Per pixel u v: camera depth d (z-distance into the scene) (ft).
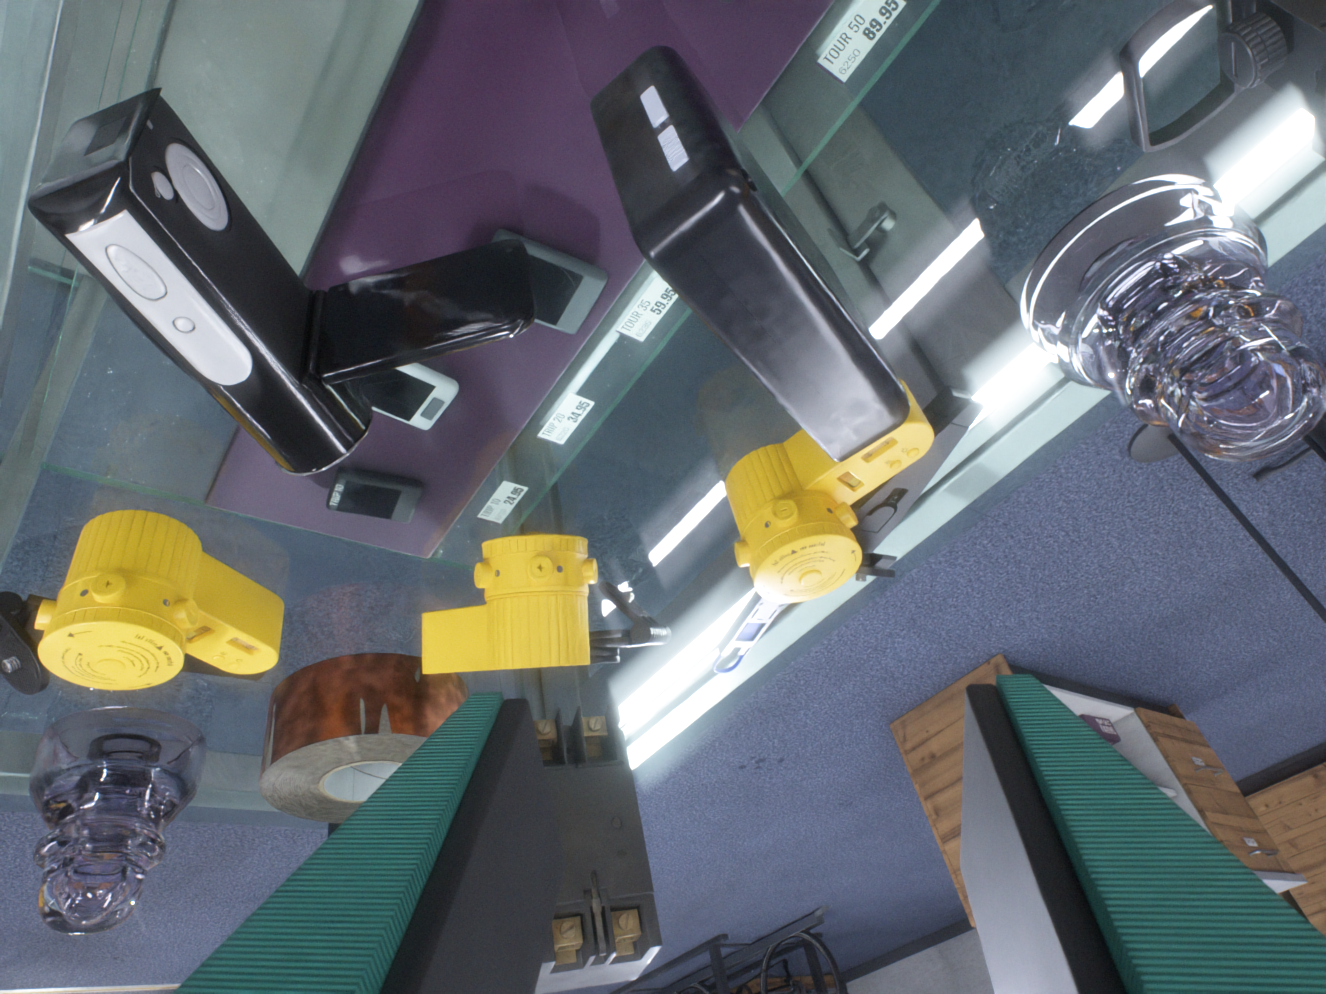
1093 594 8.829
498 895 0.174
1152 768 10.299
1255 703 12.295
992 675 9.467
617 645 1.439
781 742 10.260
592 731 1.875
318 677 1.545
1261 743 13.814
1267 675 11.526
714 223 0.674
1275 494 7.973
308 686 1.540
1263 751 14.173
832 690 9.429
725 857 13.238
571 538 1.297
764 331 0.767
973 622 8.816
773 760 10.639
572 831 1.672
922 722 10.044
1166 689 11.240
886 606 8.238
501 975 0.173
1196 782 10.179
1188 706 11.882
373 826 0.164
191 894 10.503
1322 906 13.726
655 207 0.691
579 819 1.691
